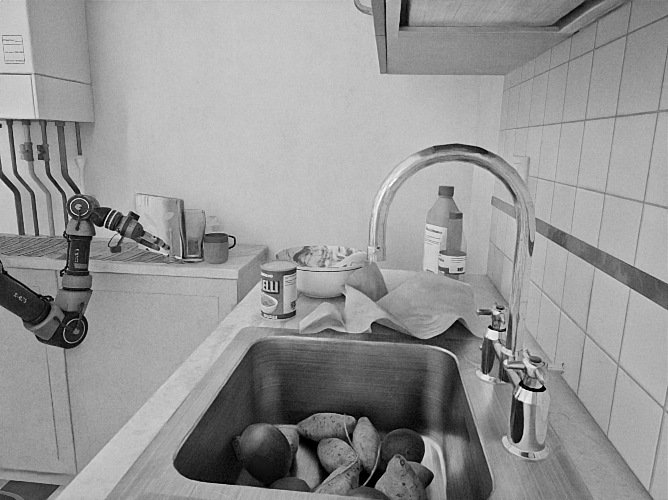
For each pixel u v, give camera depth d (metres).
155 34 1.701
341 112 1.688
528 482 0.517
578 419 0.644
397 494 0.652
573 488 0.509
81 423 1.643
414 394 0.878
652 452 0.504
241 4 1.649
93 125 1.794
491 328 0.754
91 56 1.741
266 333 0.901
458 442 0.720
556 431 0.615
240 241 1.826
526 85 1.036
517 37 0.808
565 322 0.758
